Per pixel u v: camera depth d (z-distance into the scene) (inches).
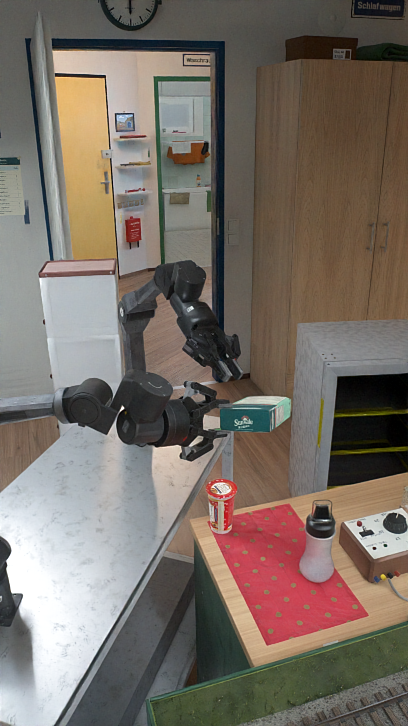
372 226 118.38
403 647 37.07
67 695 36.02
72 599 43.39
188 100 342.66
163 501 54.40
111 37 111.46
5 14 104.59
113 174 227.21
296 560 47.28
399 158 115.82
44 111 85.05
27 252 122.77
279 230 122.05
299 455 96.61
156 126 232.33
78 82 203.16
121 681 57.42
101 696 55.89
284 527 51.11
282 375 130.90
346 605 42.84
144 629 63.37
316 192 113.26
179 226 341.98
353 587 44.51
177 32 114.66
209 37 116.84
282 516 52.51
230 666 45.21
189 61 226.36
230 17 116.51
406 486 56.45
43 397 34.26
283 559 47.40
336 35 124.36
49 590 44.24
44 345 132.03
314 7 120.64
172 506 53.69
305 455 92.40
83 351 81.98
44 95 79.96
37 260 124.07
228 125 125.09
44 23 74.48
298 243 116.46
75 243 221.13
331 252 119.58
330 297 123.83
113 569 46.28
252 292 142.13
